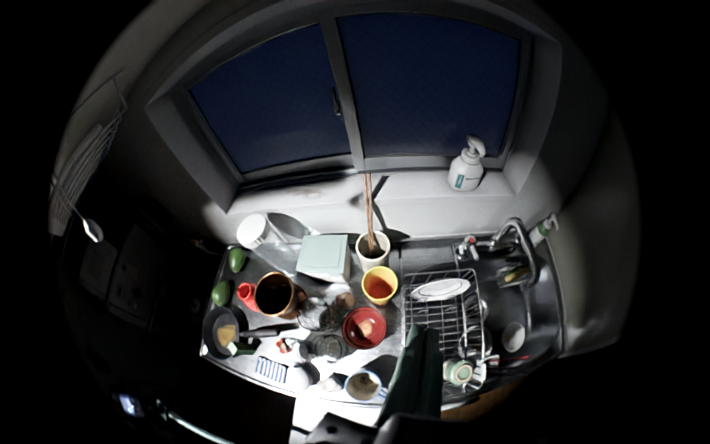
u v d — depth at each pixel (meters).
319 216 0.502
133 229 0.598
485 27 0.118
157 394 0.492
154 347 0.811
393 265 0.550
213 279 0.696
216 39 0.132
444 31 0.164
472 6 0.085
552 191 0.300
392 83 0.283
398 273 0.532
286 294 0.548
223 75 0.267
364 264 0.464
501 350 0.424
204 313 0.602
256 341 0.482
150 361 0.682
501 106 0.256
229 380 1.027
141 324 0.523
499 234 0.416
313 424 0.409
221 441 0.162
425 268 0.522
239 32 0.158
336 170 0.492
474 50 0.176
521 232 0.313
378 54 0.235
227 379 1.032
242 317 0.535
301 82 0.311
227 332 0.503
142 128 0.217
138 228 0.638
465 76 0.232
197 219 0.563
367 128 0.378
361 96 0.314
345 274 0.491
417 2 0.120
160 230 0.700
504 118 0.278
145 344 0.720
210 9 0.070
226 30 0.118
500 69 0.185
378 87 0.294
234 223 0.566
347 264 0.517
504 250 0.479
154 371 0.664
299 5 0.131
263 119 0.386
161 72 0.130
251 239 0.400
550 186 0.289
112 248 0.427
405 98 0.306
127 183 0.371
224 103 0.332
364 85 0.293
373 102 0.323
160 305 0.660
